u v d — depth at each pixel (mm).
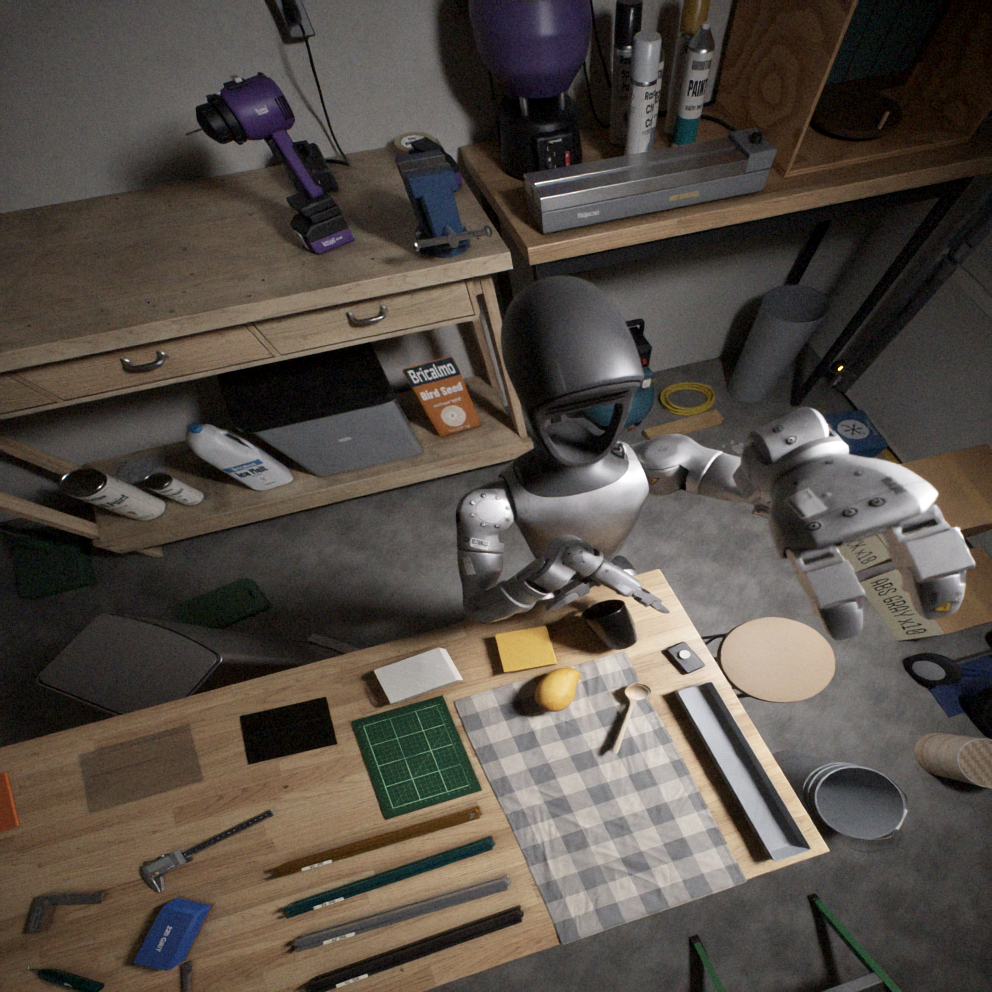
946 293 1327
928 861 1336
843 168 931
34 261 809
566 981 1241
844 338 1459
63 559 1551
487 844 536
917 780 1403
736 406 1818
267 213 850
